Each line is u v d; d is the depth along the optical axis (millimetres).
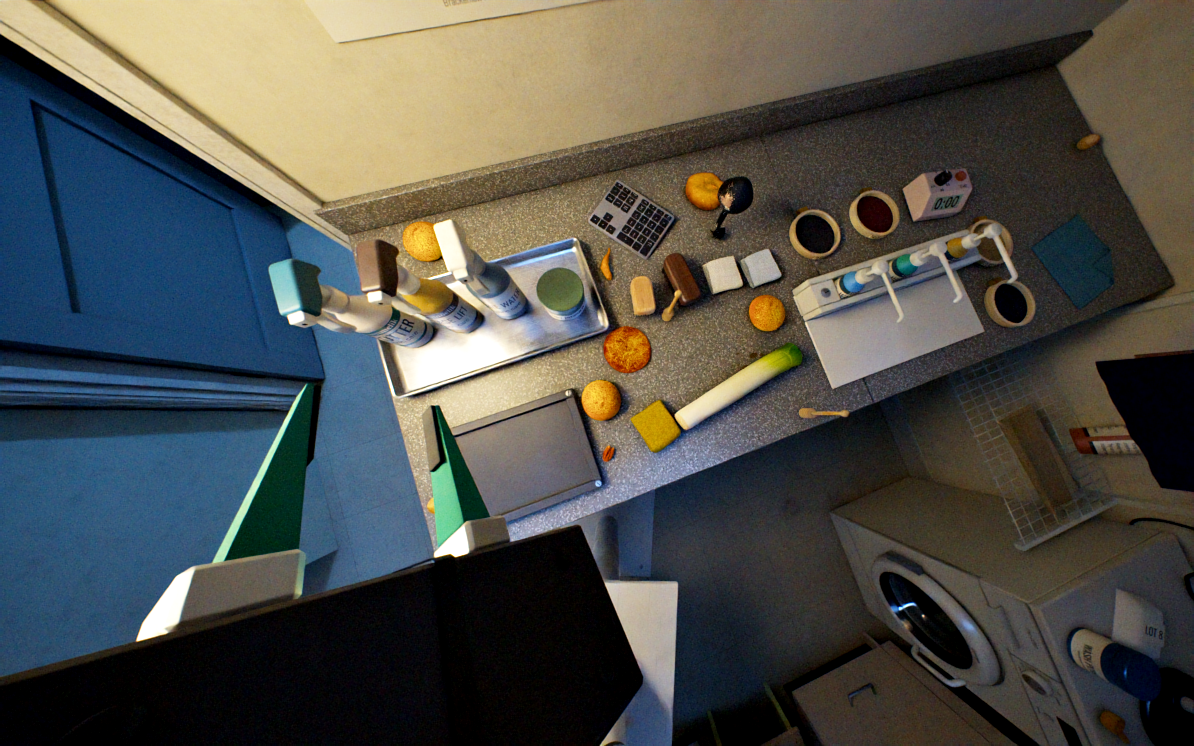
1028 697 821
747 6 415
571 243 550
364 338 1362
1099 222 690
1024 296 638
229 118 347
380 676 51
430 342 515
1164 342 734
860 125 663
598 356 543
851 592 1419
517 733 60
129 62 287
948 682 972
